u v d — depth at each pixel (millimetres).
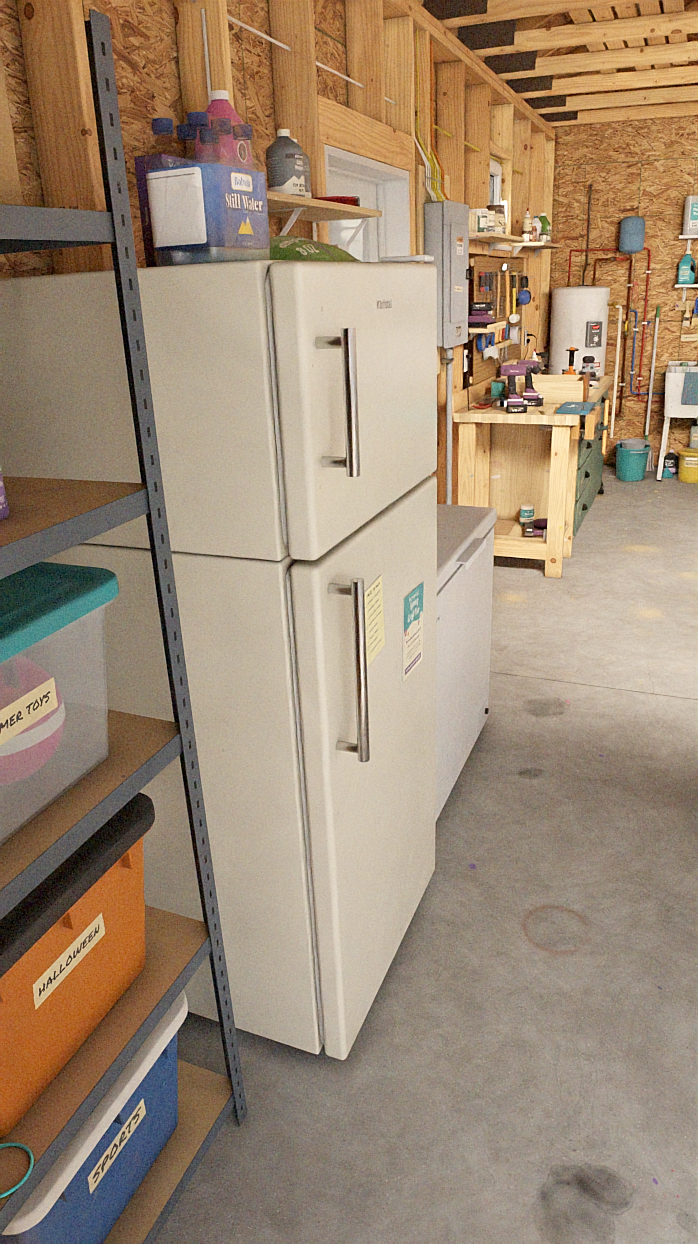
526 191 5674
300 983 1682
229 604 1380
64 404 1355
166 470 1327
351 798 1566
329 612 1358
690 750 2880
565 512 4451
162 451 1316
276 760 1472
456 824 2552
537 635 3858
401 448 1602
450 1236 1424
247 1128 1637
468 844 2459
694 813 2544
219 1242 1429
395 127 3414
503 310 5238
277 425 1233
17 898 975
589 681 3403
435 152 3743
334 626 1385
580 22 3906
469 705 2749
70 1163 1156
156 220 1247
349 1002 1704
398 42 3281
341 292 1254
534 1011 1880
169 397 1273
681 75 4803
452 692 2499
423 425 1717
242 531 1315
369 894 1745
